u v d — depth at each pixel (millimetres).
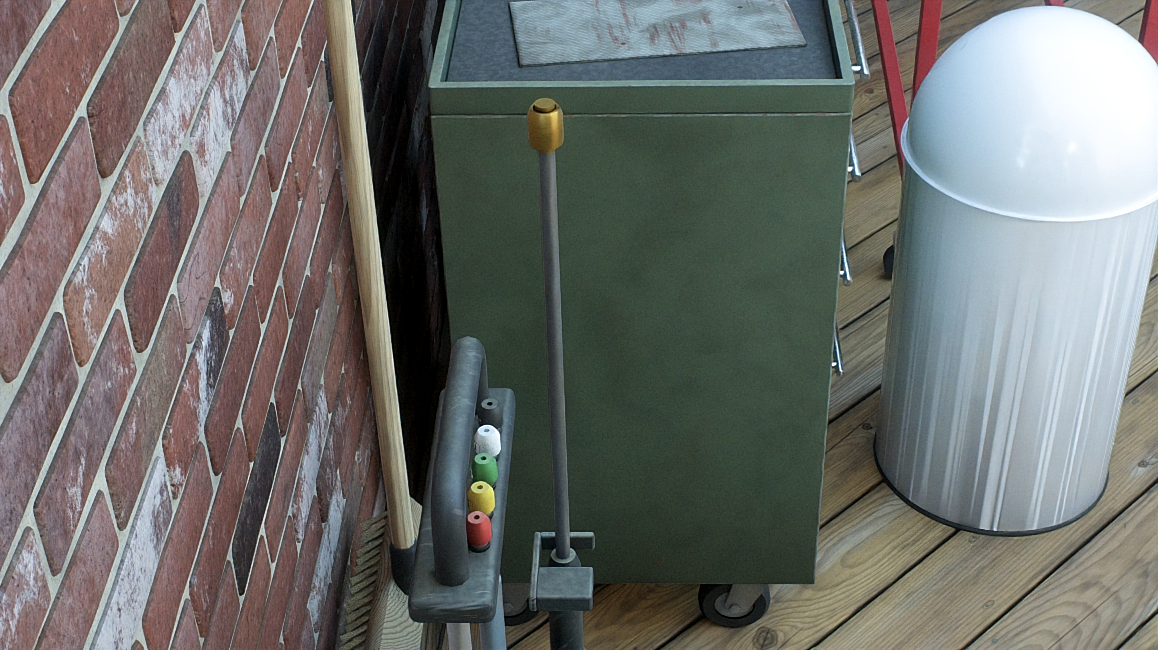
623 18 1956
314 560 1808
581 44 1906
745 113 1810
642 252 1919
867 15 3822
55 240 1017
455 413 1307
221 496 1418
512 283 1951
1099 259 2200
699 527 2170
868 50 3689
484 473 1348
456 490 1250
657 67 1865
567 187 1871
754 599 2301
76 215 1055
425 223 2752
